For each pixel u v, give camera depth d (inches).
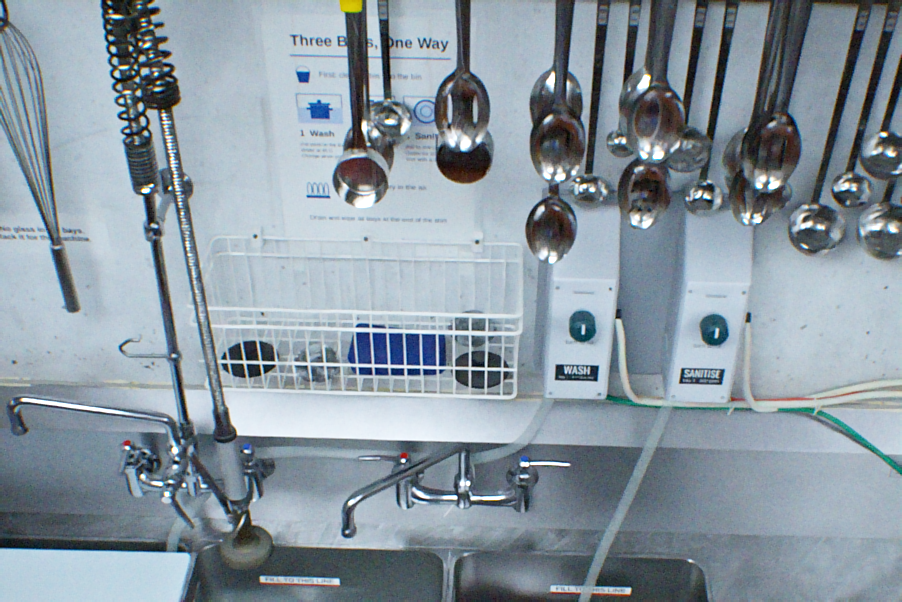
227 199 70.16
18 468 82.17
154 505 84.23
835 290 73.07
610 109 65.42
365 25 52.61
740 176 54.78
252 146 67.72
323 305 75.19
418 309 75.15
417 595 86.00
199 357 78.43
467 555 82.65
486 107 52.06
